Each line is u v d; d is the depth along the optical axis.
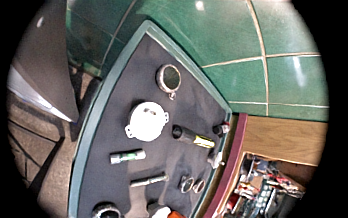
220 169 0.377
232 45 0.153
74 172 0.092
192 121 0.248
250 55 0.152
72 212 0.079
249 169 0.316
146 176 0.175
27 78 0.051
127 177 0.152
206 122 0.289
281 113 0.262
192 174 0.269
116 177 0.141
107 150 0.133
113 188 0.136
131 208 0.155
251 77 0.201
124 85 0.146
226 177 0.338
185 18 0.139
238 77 0.223
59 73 0.109
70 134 0.628
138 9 0.142
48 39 0.052
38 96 0.145
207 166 0.322
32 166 0.395
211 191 0.357
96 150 0.124
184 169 0.243
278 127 0.282
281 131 0.269
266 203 3.270
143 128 0.135
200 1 0.104
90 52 0.342
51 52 0.067
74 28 0.213
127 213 0.149
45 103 0.158
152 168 0.183
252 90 0.241
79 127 0.674
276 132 0.282
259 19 0.089
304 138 0.193
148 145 0.176
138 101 0.161
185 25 0.152
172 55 0.200
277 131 0.280
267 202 3.261
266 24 0.089
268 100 0.242
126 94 0.149
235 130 0.401
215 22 0.127
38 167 0.430
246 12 0.091
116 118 0.141
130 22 0.175
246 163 0.337
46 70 0.073
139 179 0.166
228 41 0.149
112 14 0.160
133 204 0.158
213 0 0.096
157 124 0.148
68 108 0.248
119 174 0.144
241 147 0.363
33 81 0.057
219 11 0.108
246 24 0.106
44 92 0.086
